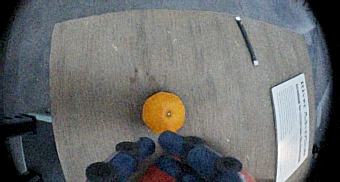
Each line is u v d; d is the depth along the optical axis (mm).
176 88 249
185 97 250
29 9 854
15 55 808
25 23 842
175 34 258
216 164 75
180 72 253
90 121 221
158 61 248
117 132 227
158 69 247
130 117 233
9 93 773
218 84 262
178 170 106
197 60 260
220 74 265
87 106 222
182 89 250
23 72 822
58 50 220
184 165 108
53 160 595
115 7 996
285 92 287
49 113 750
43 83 856
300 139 292
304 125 299
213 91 259
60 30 223
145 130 235
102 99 228
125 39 242
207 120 253
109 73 233
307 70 333
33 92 832
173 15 261
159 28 254
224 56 270
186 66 255
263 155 269
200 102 254
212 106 257
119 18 244
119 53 239
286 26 1339
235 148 258
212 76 262
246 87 273
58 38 222
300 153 290
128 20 246
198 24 268
